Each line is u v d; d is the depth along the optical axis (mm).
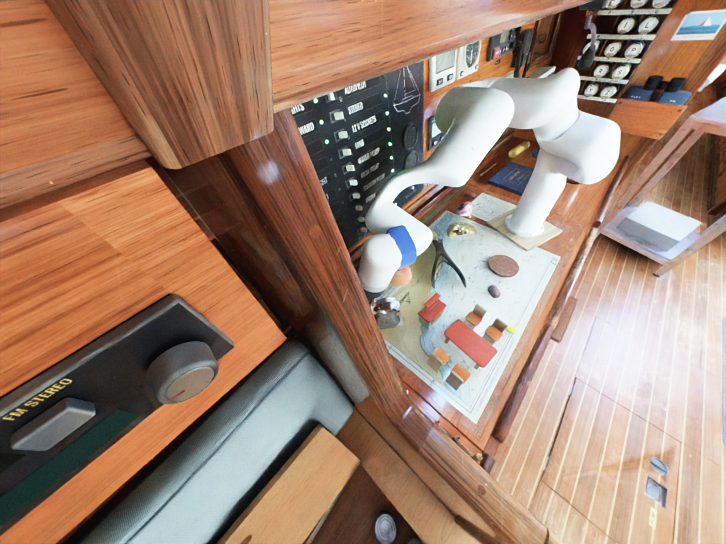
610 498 988
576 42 1027
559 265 755
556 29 977
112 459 125
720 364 1286
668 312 1494
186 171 321
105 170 81
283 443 611
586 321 1490
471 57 623
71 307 84
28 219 68
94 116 70
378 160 538
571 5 325
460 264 783
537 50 1046
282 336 184
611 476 1030
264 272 393
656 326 1441
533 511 977
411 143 598
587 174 582
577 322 1489
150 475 469
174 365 101
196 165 253
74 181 77
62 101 63
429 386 551
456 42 183
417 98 552
